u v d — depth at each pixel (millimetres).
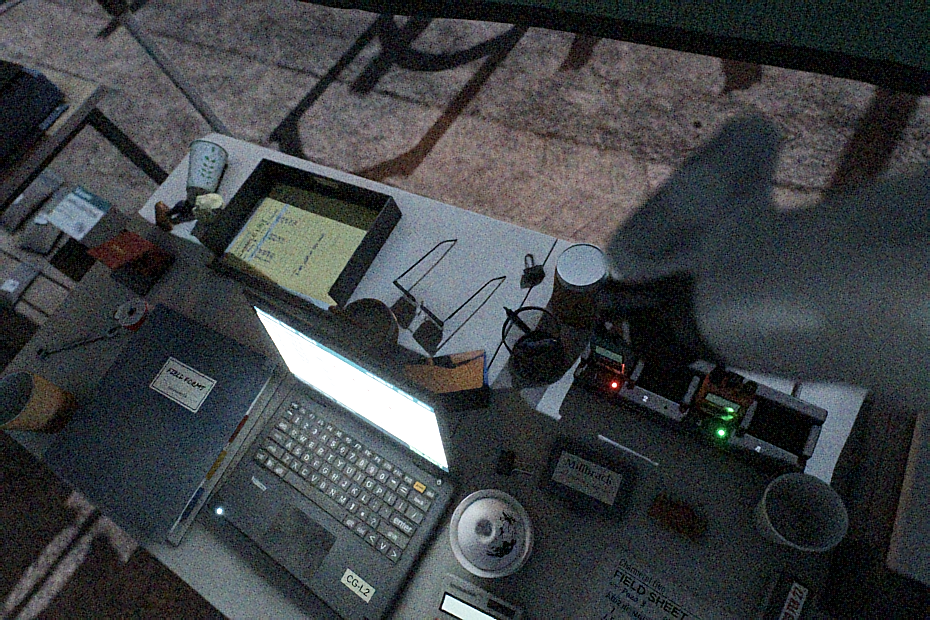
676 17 564
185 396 889
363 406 749
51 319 1113
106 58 3015
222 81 2651
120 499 832
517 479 752
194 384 896
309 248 1027
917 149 1634
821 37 510
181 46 2887
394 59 2416
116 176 2505
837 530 561
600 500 701
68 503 1770
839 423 691
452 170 2035
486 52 2292
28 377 934
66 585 1641
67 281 1945
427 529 730
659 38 597
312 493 789
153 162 1597
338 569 733
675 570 660
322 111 2369
